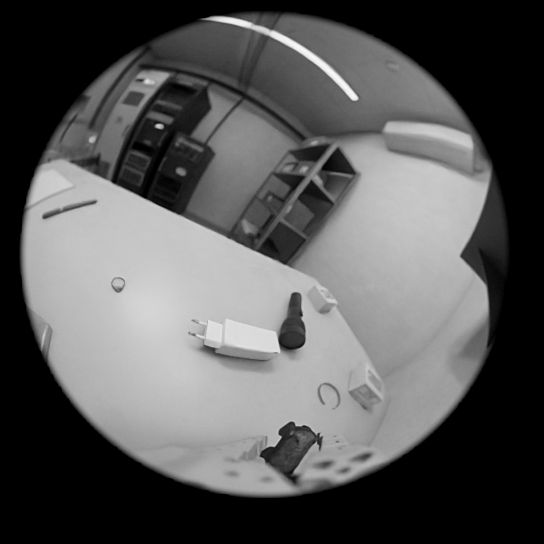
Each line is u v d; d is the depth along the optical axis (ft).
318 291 1.310
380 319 1.830
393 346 1.373
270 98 4.477
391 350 1.364
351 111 2.812
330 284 3.101
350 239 3.070
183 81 1.671
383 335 1.637
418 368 0.540
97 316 0.194
